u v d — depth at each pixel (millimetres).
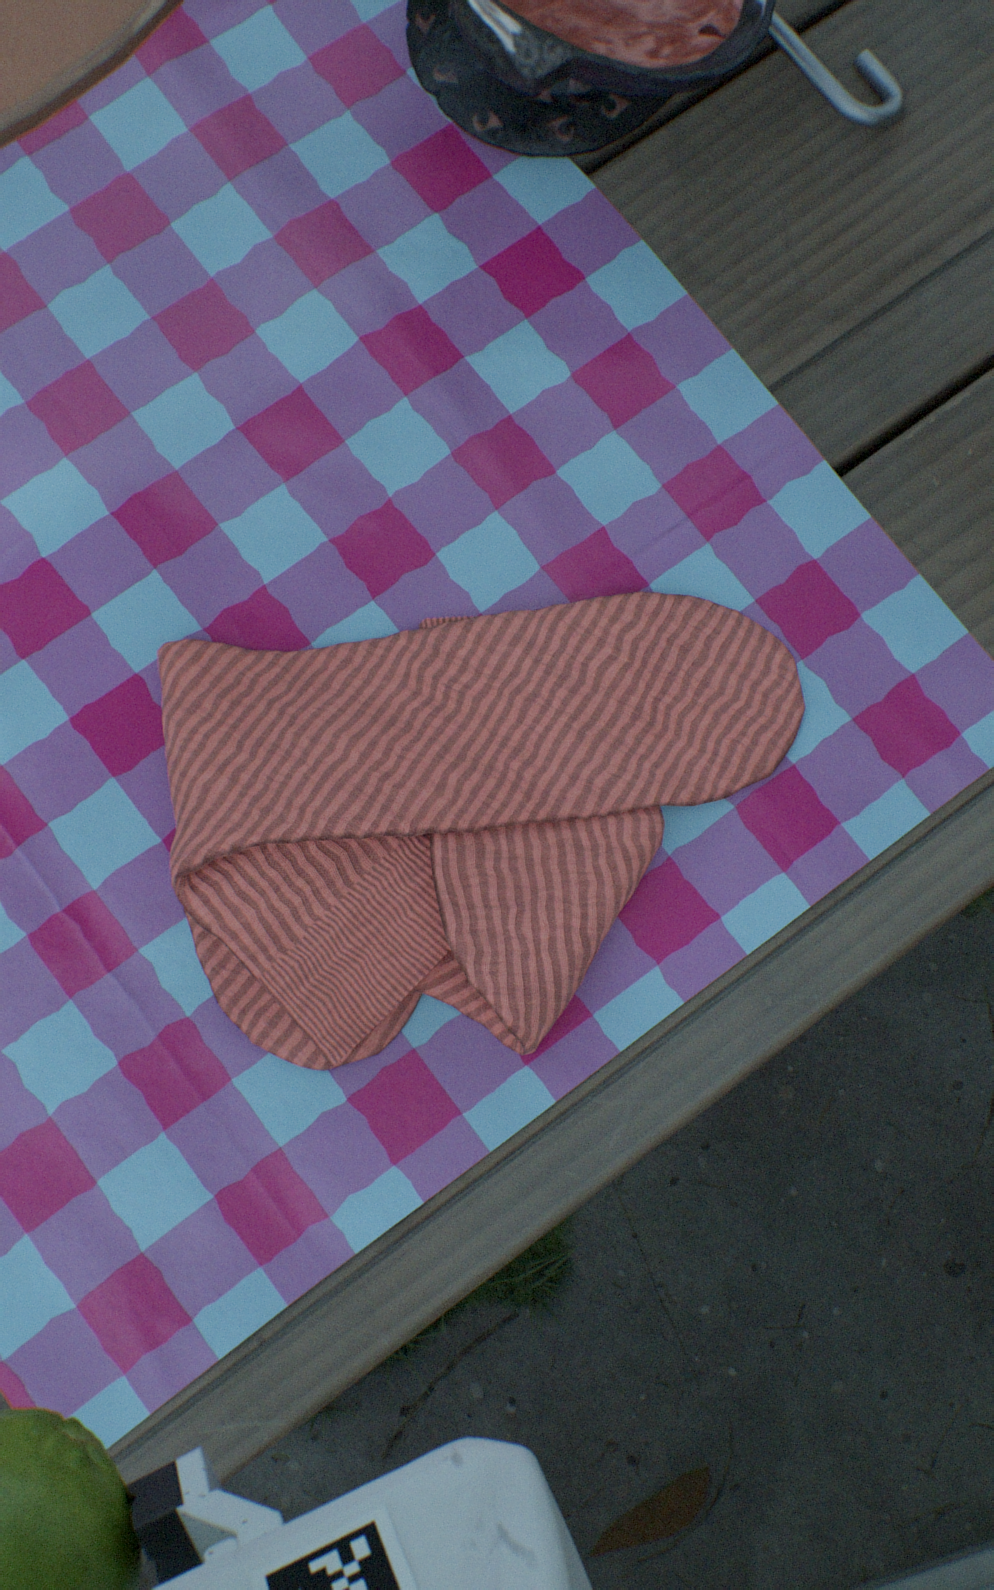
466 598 695
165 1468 367
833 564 700
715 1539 1342
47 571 695
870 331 724
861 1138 1410
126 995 659
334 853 654
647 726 674
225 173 733
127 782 676
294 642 690
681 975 663
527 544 697
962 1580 1144
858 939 668
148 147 737
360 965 648
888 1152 1408
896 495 708
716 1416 1362
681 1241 1391
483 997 636
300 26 751
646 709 676
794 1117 1413
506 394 714
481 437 707
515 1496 305
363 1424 1357
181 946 662
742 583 698
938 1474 1355
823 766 682
